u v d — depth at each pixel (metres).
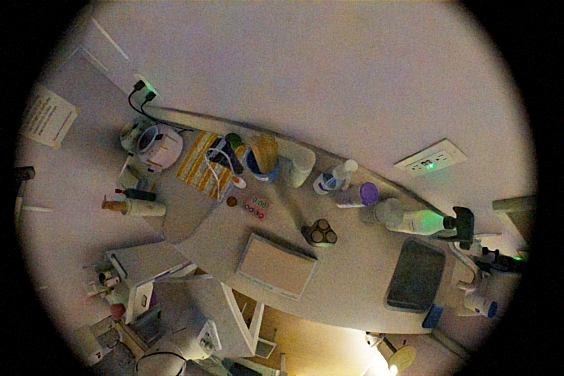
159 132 0.327
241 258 0.317
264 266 0.309
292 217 0.349
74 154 0.217
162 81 0.225
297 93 0.171
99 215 0.380
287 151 0.349
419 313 0.215
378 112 0.133
